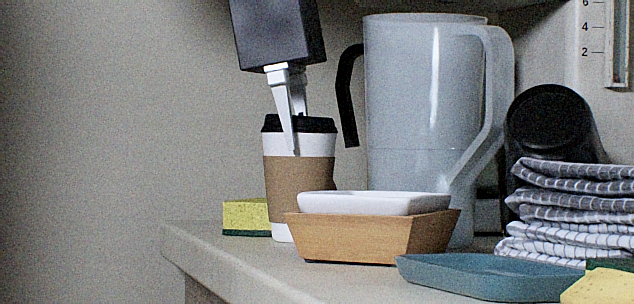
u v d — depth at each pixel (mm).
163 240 1476
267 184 1227
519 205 1059
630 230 948
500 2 1417
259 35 1192
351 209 1017
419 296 831
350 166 1613
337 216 1013
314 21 1245
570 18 1365
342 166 1611
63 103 1540
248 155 1586
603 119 1368
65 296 1544
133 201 1559
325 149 1218
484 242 1267
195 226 1419
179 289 1572
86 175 1547
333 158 1229
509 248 1056
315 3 1270
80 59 1543
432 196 1052
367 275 951
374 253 1012
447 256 939
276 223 1224
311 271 972
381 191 1122
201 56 1572
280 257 1079
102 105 1549
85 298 1549
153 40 1560
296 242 1032
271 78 1184
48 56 1535
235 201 1305
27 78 1530
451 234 1102
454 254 941
